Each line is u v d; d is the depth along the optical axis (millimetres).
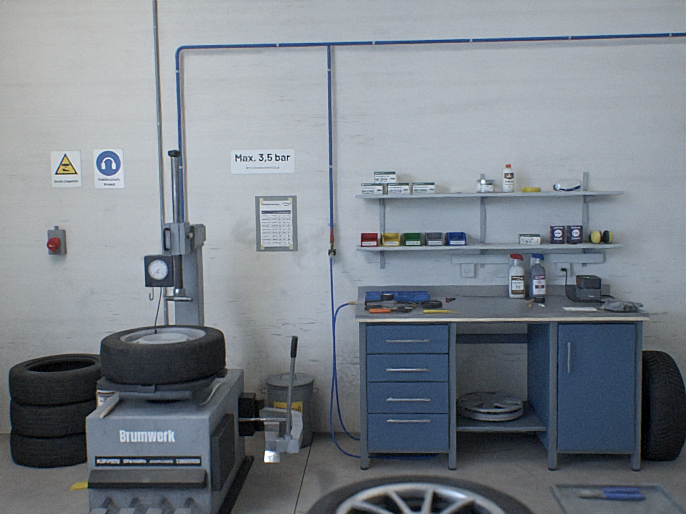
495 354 4744
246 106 4679
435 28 4587
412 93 4627
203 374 3506
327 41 4623
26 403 4265
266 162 4700
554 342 4072
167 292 4804
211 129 4701
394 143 4658
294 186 4709
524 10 4555
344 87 4642
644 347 4698
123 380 3423
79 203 4780
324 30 4618
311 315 4775
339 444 4601
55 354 4873
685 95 4556
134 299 4818
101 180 4757
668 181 4604
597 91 4577
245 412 4108
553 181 4635
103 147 4742
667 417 4049
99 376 4388
